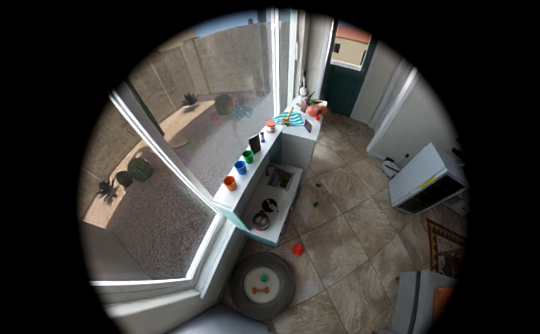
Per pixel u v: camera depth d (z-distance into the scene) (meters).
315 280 1.103
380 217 1.346
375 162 1.750
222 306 0.969
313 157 1.771
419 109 0.884
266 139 0.680
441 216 1.289
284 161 1.063
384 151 1.650
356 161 1.747
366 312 0.916
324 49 0.849
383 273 1.067
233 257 1.085
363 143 1.959
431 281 0.613
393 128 1.282
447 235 1.140
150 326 0.301
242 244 1.203
